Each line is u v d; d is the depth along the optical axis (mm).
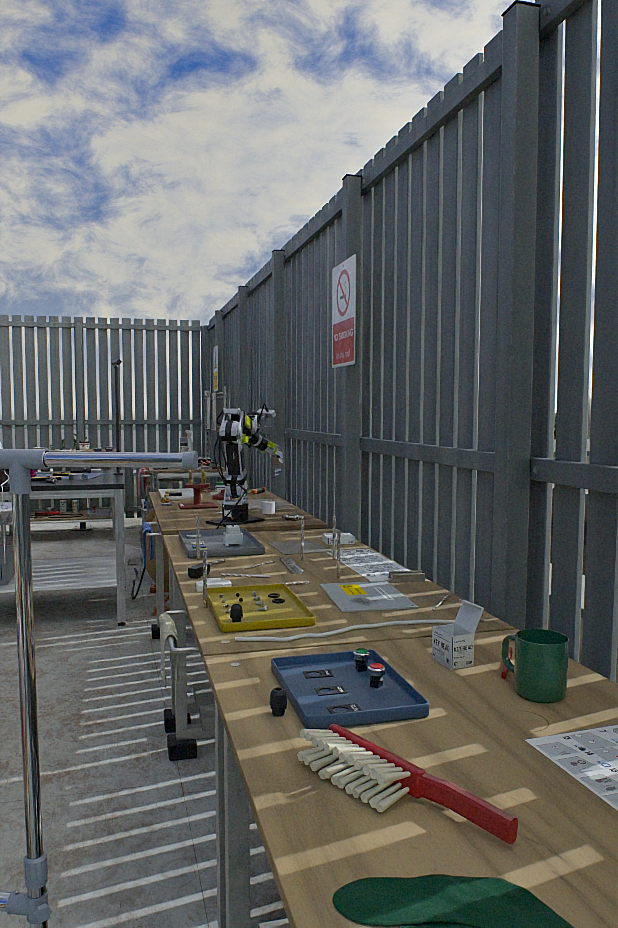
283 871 694
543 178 1591
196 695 2760
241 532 2375
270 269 4342
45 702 3034
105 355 7366
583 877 682
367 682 1173
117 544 4078
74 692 3145
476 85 1816
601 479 1376
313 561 2130
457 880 670
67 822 2144
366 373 2775
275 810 801
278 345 3993
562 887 668
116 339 7381
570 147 1492
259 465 4984
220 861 1403
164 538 2504
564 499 1543
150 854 1992
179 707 2548
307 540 2472
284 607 1619
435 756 928
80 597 4743
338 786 844
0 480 3903
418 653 1325
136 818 2170
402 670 1238
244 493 2804
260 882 1875
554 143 1548
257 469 5047
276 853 722
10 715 2900
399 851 726
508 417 1591
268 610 1594
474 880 674
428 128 2104
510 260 1566
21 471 916
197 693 2763
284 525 2791
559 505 1562
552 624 1595
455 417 2062
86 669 3426
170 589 2735
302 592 1768
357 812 798
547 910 633
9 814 2183
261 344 4818
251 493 3853
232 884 1276
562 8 1454
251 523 2838
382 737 983
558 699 1096
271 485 4584
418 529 2323
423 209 2237
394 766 840
